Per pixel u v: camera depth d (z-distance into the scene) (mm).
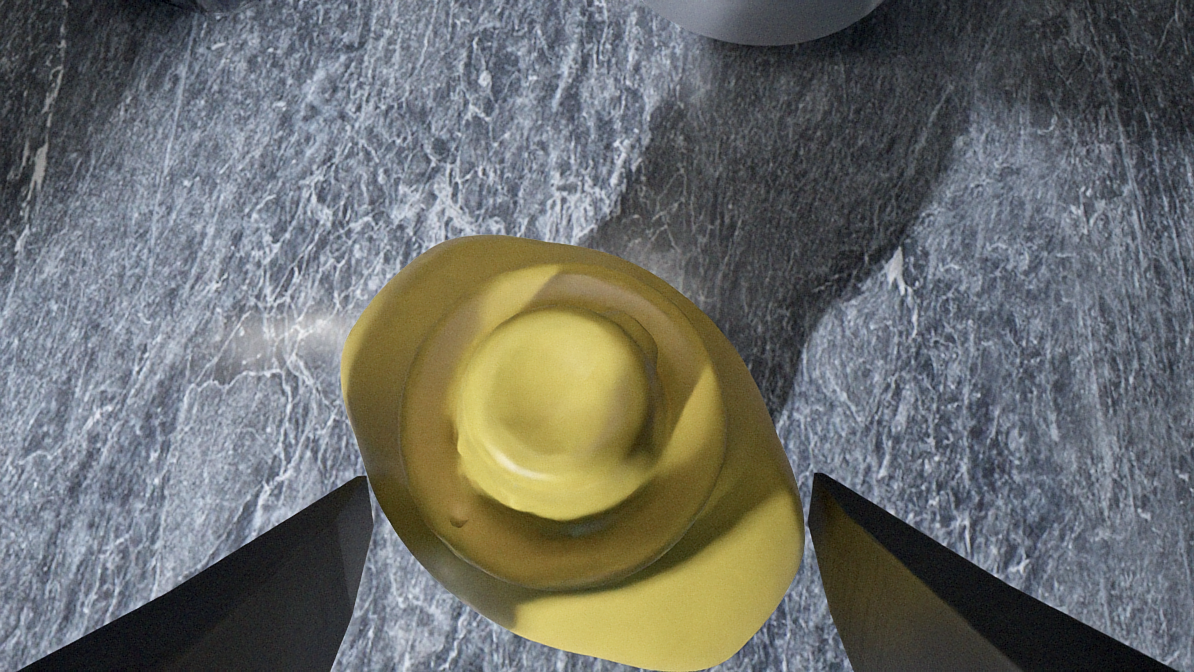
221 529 251
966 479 259
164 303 267
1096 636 78
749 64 292
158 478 254
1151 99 292
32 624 243
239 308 267
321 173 279
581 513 82
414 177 279
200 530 251
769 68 291
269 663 91
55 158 278
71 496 252
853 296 272
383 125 283
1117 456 262
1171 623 250
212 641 80
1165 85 294
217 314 267
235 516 252
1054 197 282
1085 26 298
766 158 283
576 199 278
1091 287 275
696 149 284
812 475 259
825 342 269
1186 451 263
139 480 254
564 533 87
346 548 111
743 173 282
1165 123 290
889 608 97
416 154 281
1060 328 271
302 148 281
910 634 92
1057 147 287
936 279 274
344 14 293
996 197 282
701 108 287
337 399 261
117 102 283
